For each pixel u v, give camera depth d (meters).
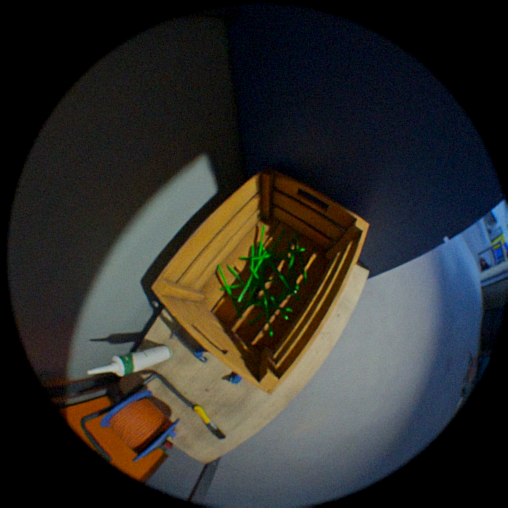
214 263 0.410
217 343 0.240
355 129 0.163
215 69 0.135
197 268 0.345
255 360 0.271
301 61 0.093
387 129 0.120
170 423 0.190
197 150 0.283
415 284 0.581
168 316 0.413
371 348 0.496
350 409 0.379
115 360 0.170
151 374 0.308
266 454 0.296
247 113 0.256
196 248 0.298
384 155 0.162
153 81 0.084
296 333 0.287
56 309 0.096
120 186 0.179
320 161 0.275
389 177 0.187
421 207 0.167
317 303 0.298
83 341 0.176
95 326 0.221
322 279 0.395
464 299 0.433
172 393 0.309
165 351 0.343
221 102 0.223
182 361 0.359
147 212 0.272
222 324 0.371
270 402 0.307
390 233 0.278
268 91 0.180
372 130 0.142
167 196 0.298
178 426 0.249
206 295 0.426
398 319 0.526
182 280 0.315
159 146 0.199
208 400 0.309
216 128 0.276
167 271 0.252
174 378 0.333
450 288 0.516
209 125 0.254
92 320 0.209
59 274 0.105
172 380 0.330
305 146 0.264
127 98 0.077
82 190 0.110
